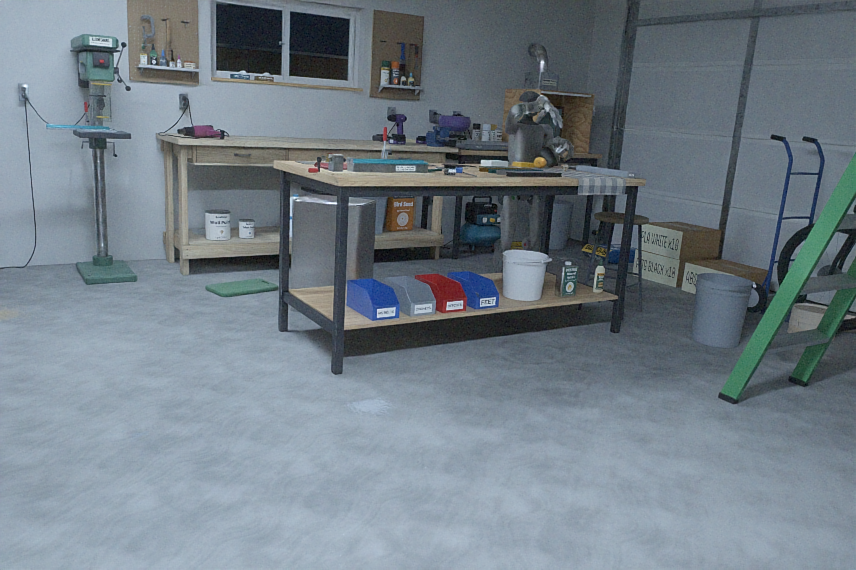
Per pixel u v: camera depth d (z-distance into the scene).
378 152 5.363
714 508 2.326
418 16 5.903
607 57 6.784
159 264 5.132
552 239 6.668
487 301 3.672
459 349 3.716
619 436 2.812
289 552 1.960
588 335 4.098
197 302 4.256
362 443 2.618
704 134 5.893
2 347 3.337
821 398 3.352
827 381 3.588
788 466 2.650
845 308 3.271
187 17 4.999
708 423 2.989
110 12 4.772
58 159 4.811
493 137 6.364
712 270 5.126
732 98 5.648
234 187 5.467
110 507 2.118
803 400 3.313
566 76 6.871
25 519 2.033
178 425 2.667
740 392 3.189
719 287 3.951
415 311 3.456
